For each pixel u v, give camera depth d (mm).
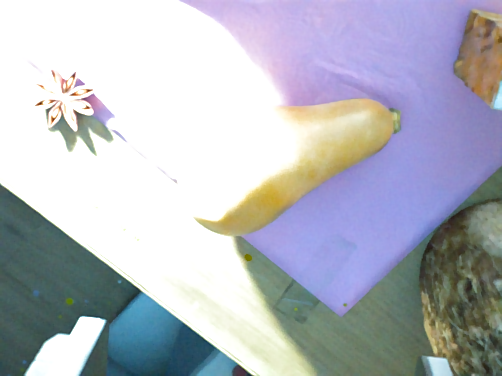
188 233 485
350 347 514
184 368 1219
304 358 516
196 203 416
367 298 501
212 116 415
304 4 438
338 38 444
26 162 468
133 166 469
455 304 431
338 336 511
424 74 452
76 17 439
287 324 507
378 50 447
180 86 453
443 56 449
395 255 491
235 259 491
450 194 477
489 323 412
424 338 512
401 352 515
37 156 466
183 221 482
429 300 461
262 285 498
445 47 447
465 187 476
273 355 515
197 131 412
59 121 460
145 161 469
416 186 475
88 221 481
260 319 506
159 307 1412
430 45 446
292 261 492
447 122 462
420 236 487
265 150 407
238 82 452
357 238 487
